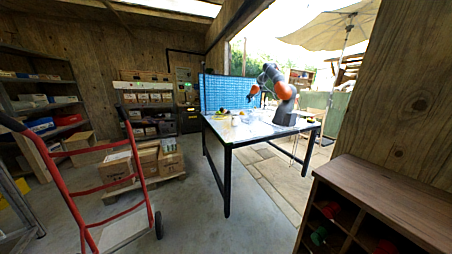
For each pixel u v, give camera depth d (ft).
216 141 8.408
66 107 6.942
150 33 7.781
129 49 7.521
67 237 2.923
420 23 1.219
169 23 7.486
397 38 1.353
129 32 6.639
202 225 3.264
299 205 3.920
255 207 3.805
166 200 3.948
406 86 1.330
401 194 1.116
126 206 3.713
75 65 6.672
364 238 1.134
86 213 3.478
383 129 1.512
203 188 4.461
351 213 1.363
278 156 6.779
